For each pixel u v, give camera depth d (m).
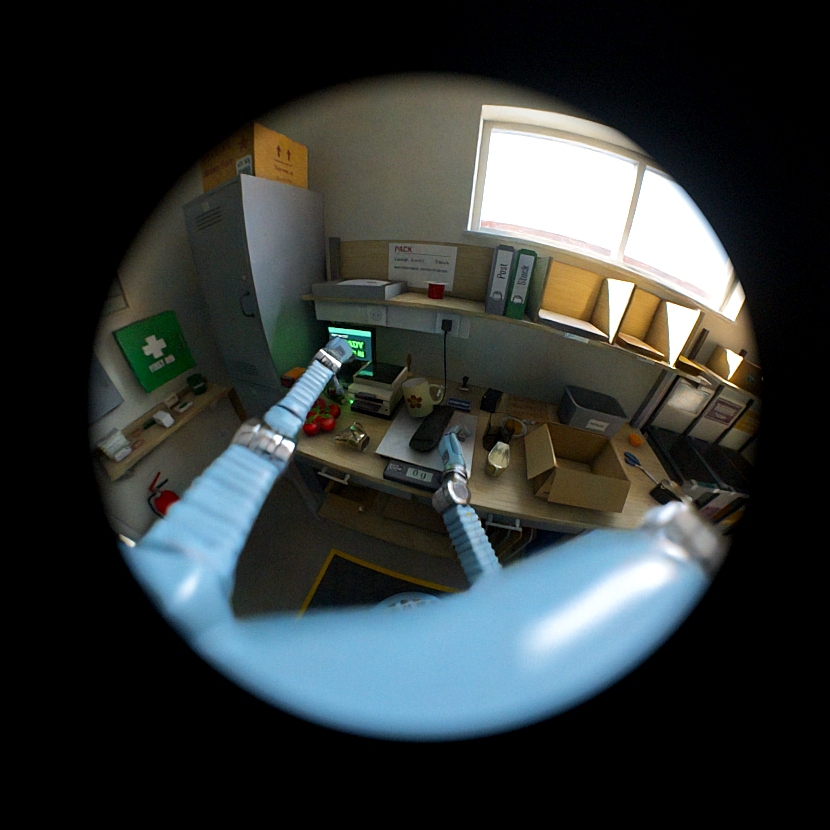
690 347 0.678
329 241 0.833
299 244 0.744
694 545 0.081
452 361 1.116
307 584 0.978
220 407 1.201
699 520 0.090
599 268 0.675
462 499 0.440
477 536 0.395
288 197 0.590
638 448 0.817
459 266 0.814
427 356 1.137
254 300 0.661
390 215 0.772
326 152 0.626
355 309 0.815
